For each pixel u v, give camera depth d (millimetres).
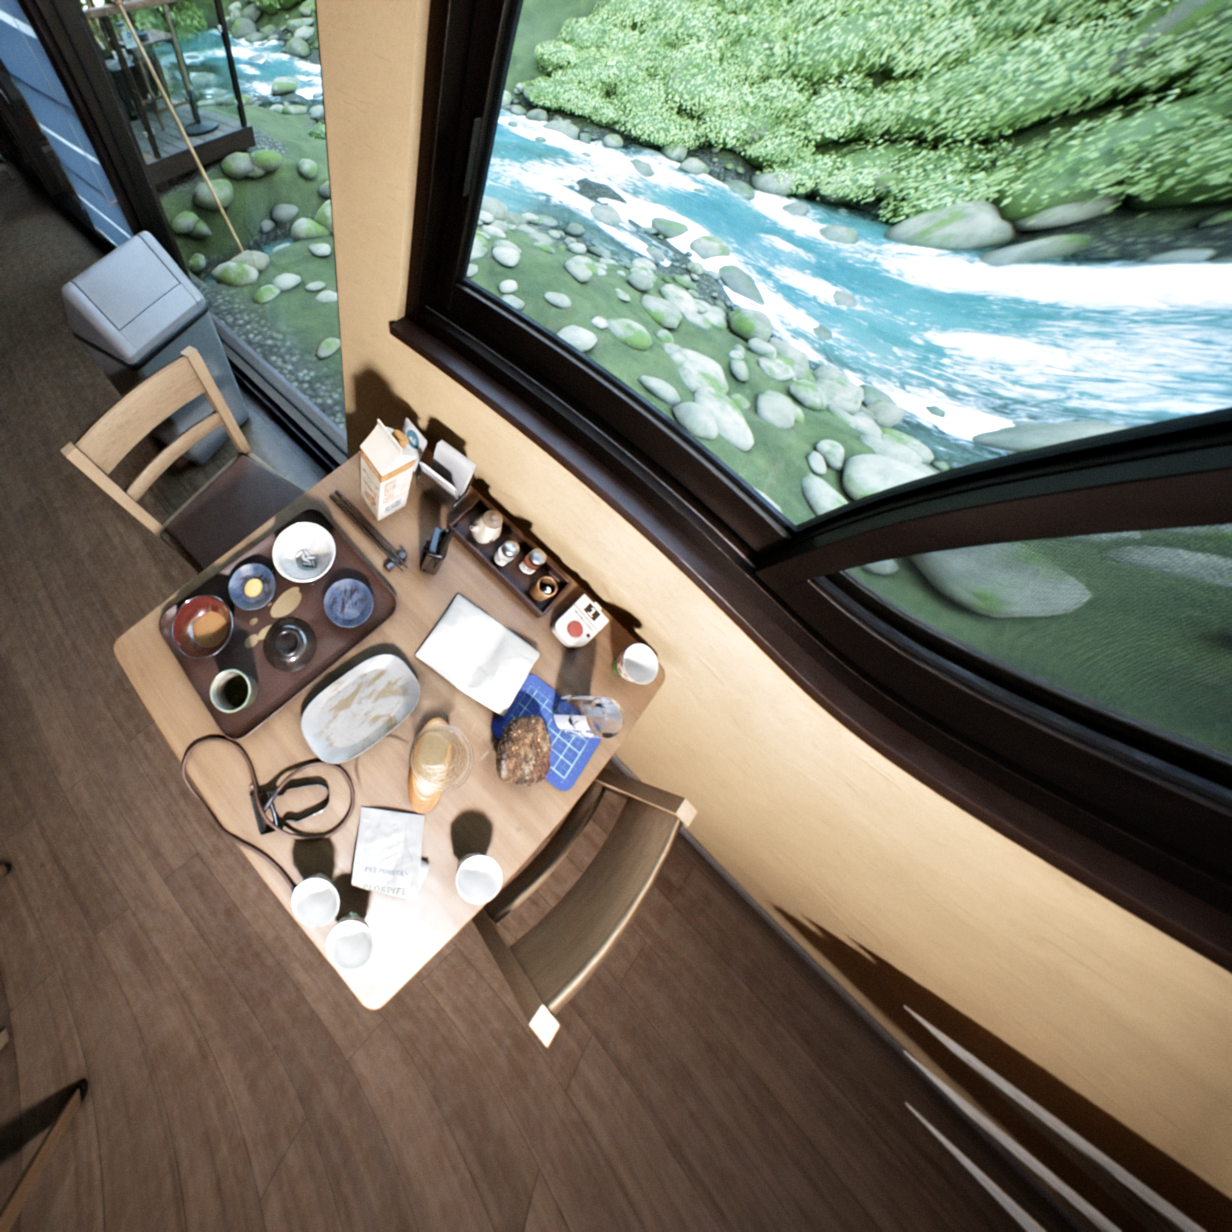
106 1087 889
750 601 489
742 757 657
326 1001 952
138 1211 826
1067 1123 661
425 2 334
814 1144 849
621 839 560
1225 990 390
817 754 506
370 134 487
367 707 661
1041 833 375
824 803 550
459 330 676
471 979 961
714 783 787
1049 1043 568
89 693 1349
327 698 667
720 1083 867
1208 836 338
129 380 1299
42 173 2691
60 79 1129
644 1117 847
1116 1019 476
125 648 719
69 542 1603
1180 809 334
